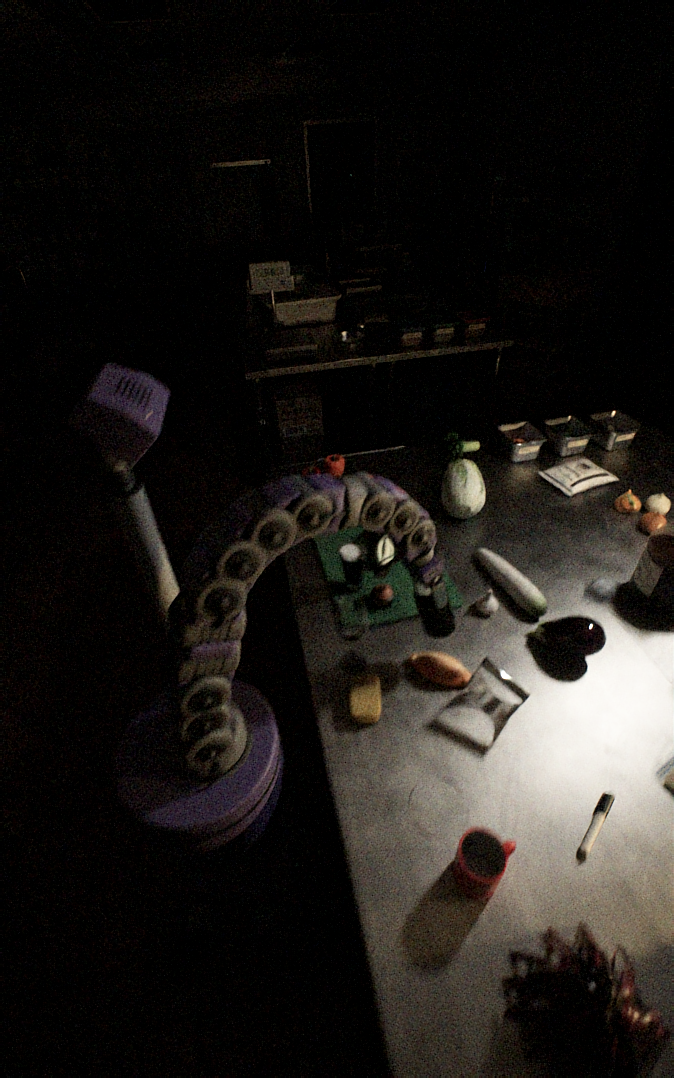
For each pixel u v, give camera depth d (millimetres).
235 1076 1326
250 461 3862
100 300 8255
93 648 2493
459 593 1417
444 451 1899
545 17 4735
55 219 7656
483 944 806
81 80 5887
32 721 2188
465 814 960
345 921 1579
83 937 1579
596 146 5155
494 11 4397
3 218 7513
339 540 1606
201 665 830
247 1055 1357
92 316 7481
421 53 6416
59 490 3671
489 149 7064
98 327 6998
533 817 950
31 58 4264
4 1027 1417
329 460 1861
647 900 841
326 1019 1406
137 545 846
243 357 3037
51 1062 1357
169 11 3748
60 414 4735
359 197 9873
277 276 2942
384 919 838
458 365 5214
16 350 6361
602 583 1420
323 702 1166
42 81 5712
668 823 931
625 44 4581
